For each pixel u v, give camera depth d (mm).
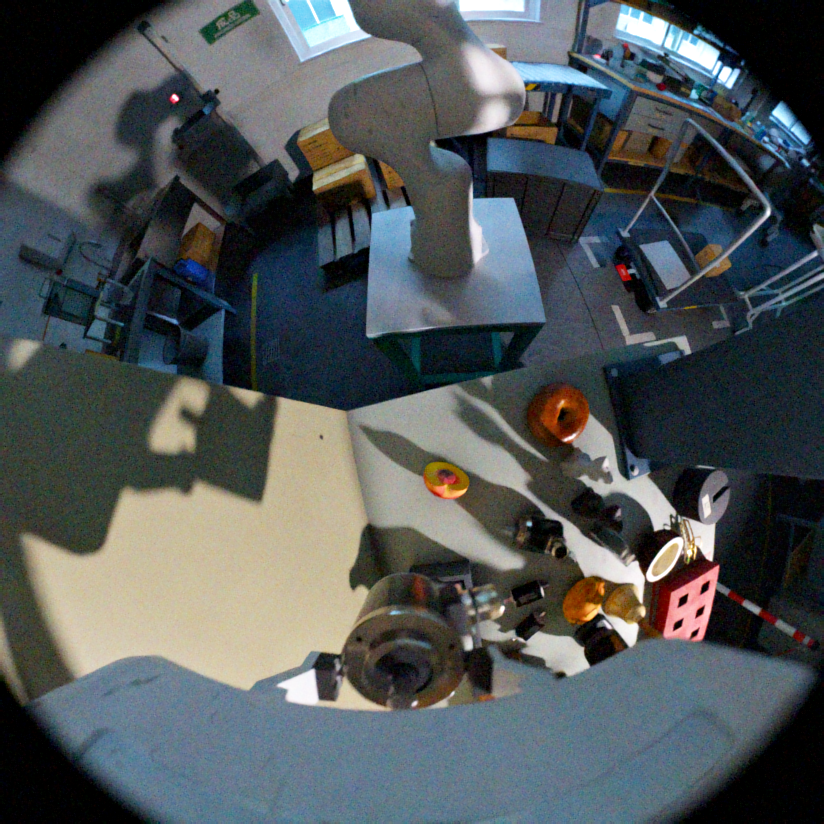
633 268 901
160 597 83
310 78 641
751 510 714
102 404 79
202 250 1388
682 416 208
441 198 292
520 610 352
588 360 362
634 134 681
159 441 117
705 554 270
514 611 354
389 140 190
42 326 428
